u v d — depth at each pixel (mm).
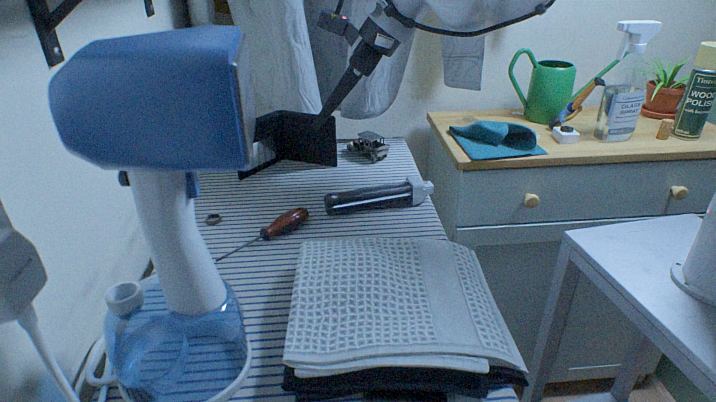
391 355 410
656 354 1329
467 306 469
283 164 817
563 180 1011
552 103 1108
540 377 1095
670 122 1026
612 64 1113
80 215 452
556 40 1186
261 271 560
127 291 389
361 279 482
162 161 280
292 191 732
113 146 273
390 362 403
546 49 1196
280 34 770
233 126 269
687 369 669
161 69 255
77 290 440
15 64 368
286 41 774
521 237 1074
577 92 1148
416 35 1149
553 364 1312
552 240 1086
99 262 485
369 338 426
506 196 1018
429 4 629
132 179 314
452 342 421
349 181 760
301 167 806
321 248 532
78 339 437
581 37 1188
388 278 491
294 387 406
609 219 1077
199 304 367
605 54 1216
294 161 828
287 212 628
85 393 445
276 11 754
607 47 1208
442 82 1215
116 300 385
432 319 453
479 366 406
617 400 1226
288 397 408
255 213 676
